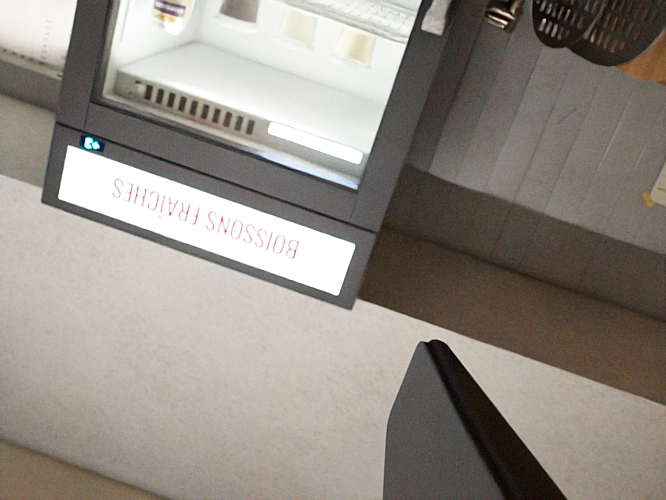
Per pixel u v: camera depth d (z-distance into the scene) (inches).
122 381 70.99
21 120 78.29
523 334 68.44
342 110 68.33
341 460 70.44
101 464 74.42
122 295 68.07
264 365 68.35
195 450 72.35
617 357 70.01
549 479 2.71
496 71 75.44
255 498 73.17
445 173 79.42
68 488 72.02
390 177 53.88
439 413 3.10
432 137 78.40
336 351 66.90
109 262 67.19
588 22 55.54
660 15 53.06
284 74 74.28
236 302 66.72
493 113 76.78
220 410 70.52
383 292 67.60
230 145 55.70
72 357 70.91
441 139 78.34
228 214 56.63
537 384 65.25
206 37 75.90
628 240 79.01
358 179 58.92
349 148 58.56
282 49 75.24
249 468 72.15
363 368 67.07
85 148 56.54
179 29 58.61
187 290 67.01
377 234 55.58
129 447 73.30
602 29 57.93
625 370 68.07
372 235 55.62
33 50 81.27
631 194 77.46
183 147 55.30
